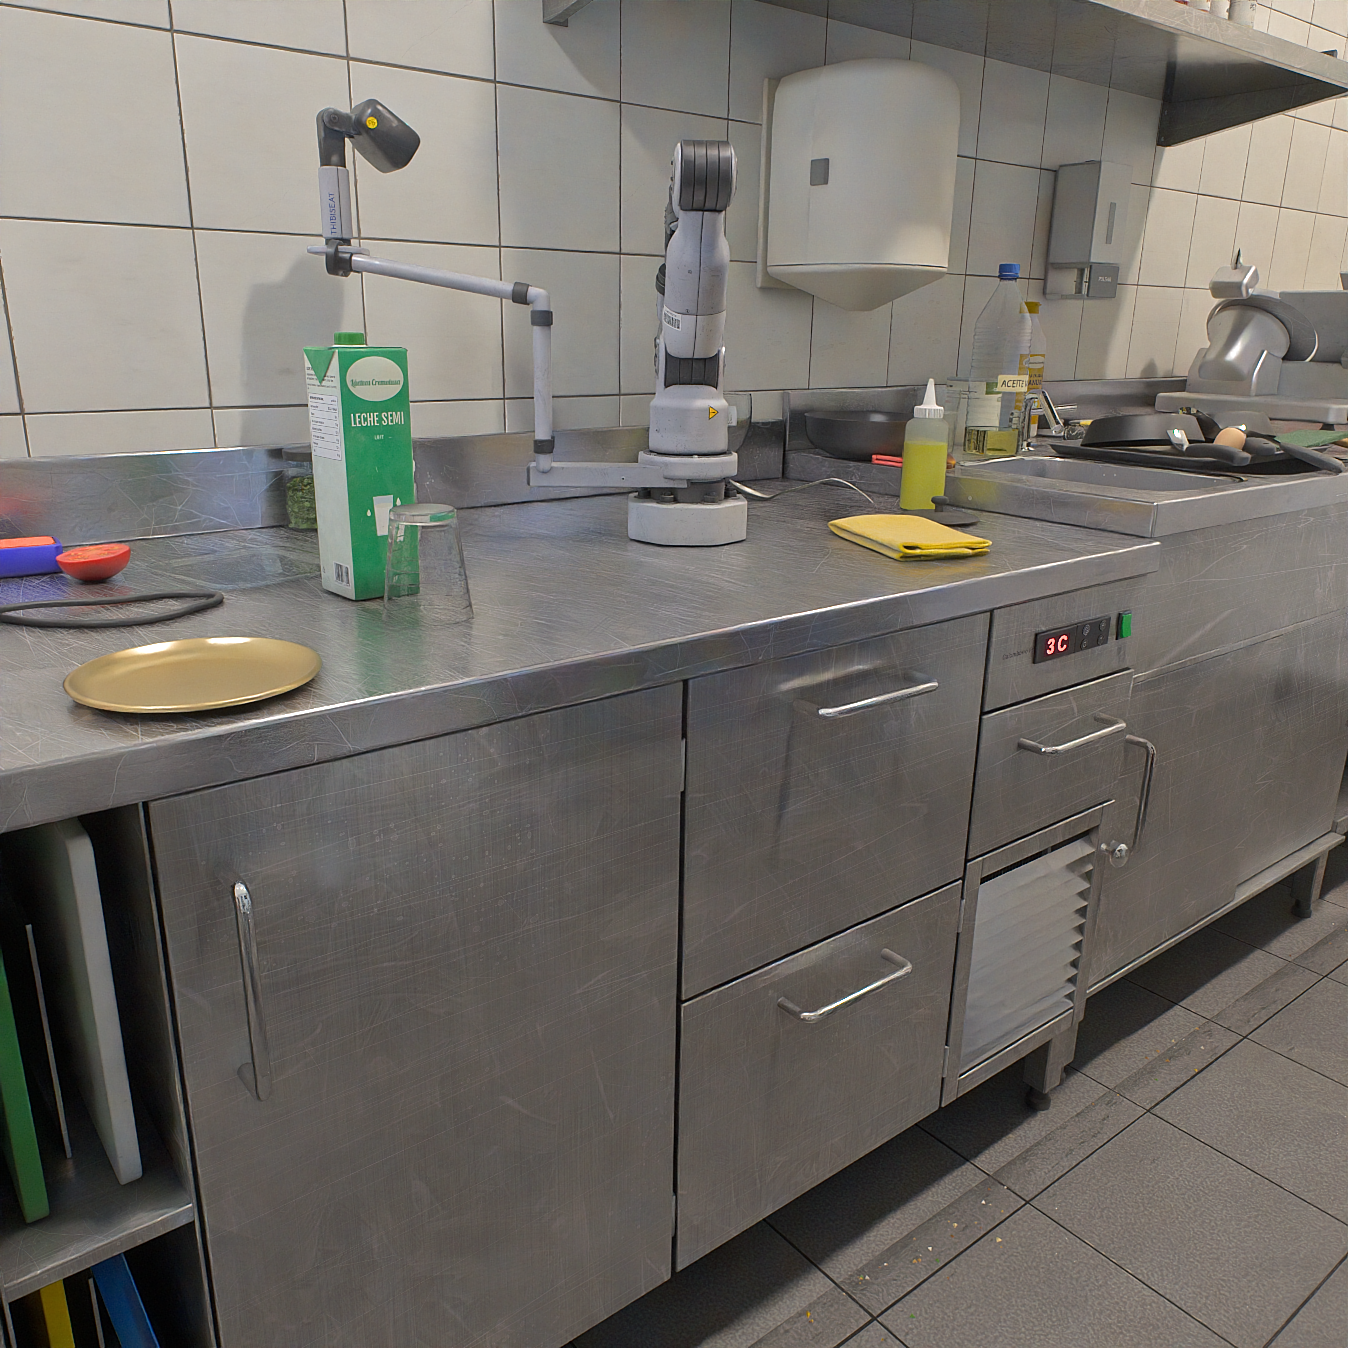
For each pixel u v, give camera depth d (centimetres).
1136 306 249.1
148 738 70.2
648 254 167.0
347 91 135.1
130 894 80.6
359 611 101.2
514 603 104.9
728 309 178.8
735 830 106.7
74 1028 87.8
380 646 90.6
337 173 123.4
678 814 101.5
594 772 94.2
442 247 147.2
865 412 192.6
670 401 130.9
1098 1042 183.3
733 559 126.0
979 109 203.0
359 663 86.1
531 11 146.7
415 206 143.6
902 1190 151.2
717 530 132.4
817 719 110.1
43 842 83.0
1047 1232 144.6
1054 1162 156.7
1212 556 156.2
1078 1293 135.6
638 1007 104.5
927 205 165.0
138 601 103.3
